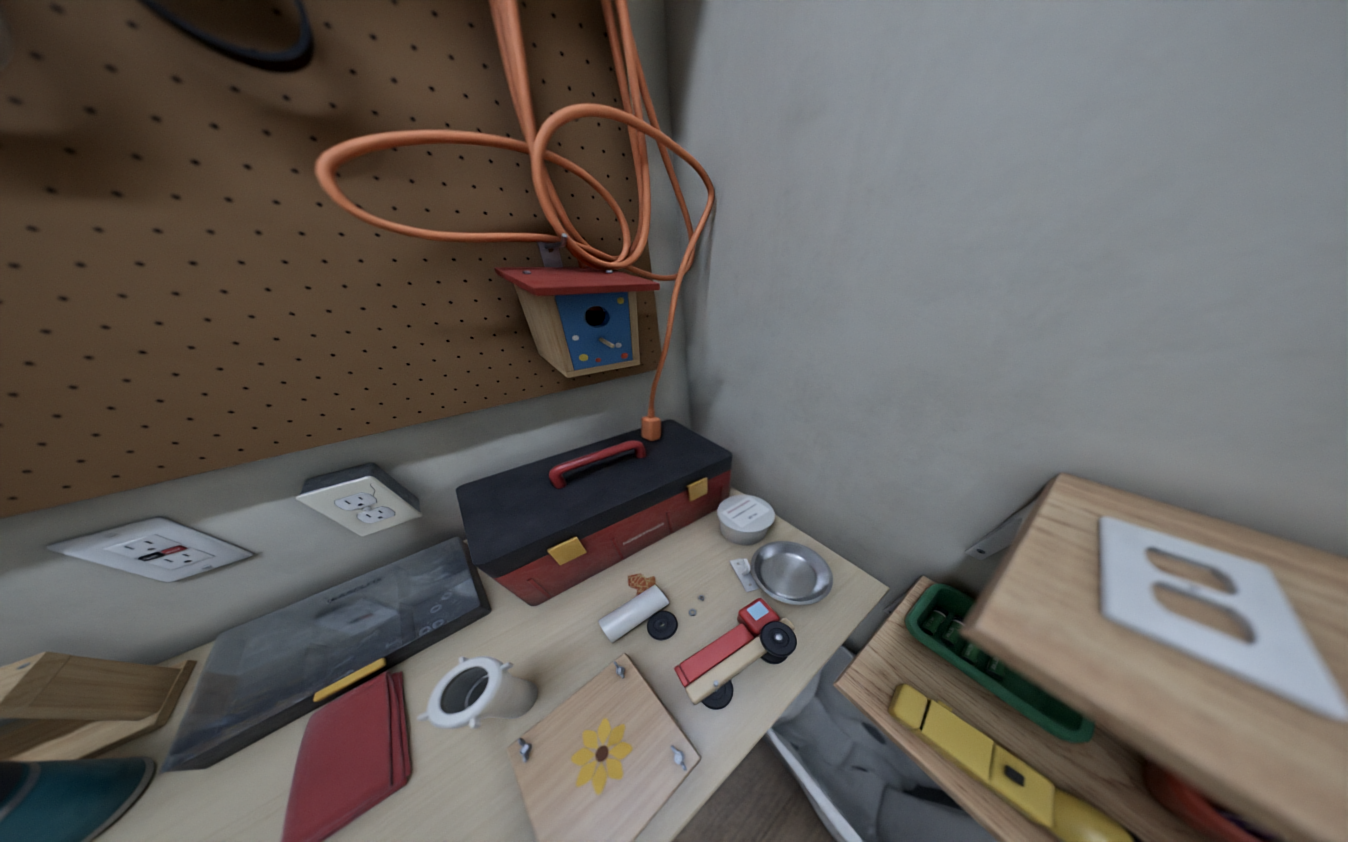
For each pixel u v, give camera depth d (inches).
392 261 11.92
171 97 8.01
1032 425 11.08
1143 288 8.01
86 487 10.76
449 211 12.04
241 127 8.75
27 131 7.31
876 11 8.97
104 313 9.15
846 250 12.67
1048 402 10.46
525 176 12.73
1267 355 7.24
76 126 7.57
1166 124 6.78
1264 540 8.27
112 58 7.39
